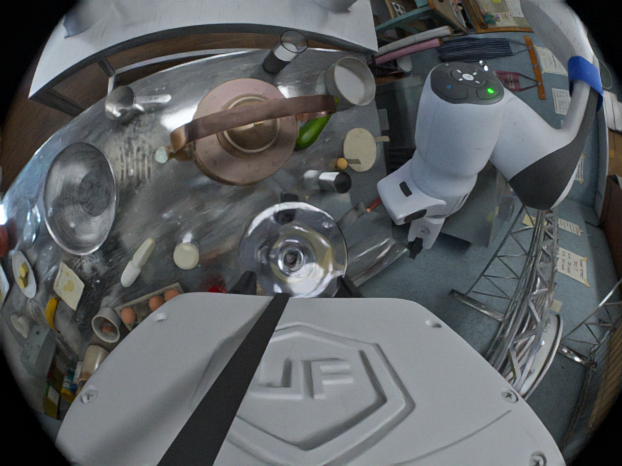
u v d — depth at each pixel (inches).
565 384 5.52
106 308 13.29
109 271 13.39
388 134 29.46
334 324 2.14
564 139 3.47
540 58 18.26
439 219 10.79
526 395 4.09
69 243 8.39
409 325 2.16
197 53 29.92
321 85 19.92
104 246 12.71
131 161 12.64
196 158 11.69
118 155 11.66
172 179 15.39
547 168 4.32
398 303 2.78
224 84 10.76
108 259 13.17
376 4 43.34
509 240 26.86
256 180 14.26
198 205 17.41
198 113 10.59
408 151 27.84
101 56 6.15
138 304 15.48
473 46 34.97
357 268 28.61
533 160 4.84
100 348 12.64
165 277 17.12
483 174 19.48
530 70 24.29
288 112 9.24
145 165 13.54
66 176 7.81
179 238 17.15
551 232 8.24
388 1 33.64
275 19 13.62
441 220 10.73
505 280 20.45
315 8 14.79
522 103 4.80
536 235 12.20
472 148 5.51
